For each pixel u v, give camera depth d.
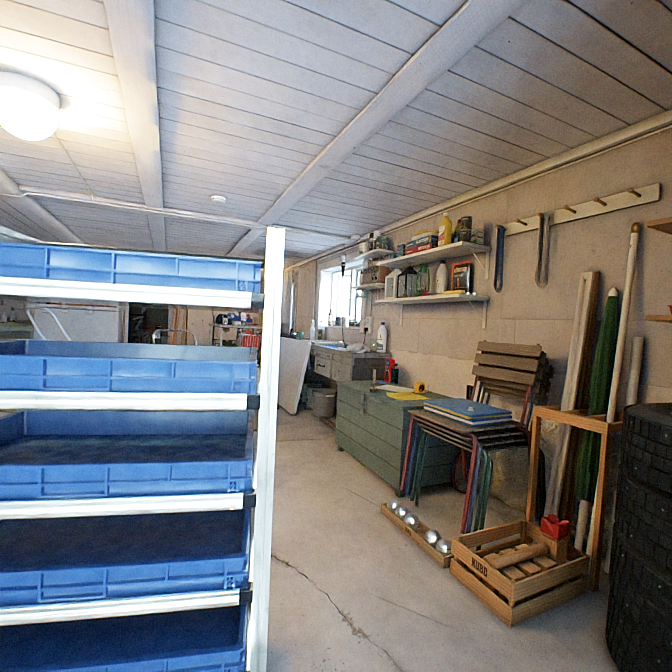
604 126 1.573
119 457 0.825
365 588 1.370
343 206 2.864
